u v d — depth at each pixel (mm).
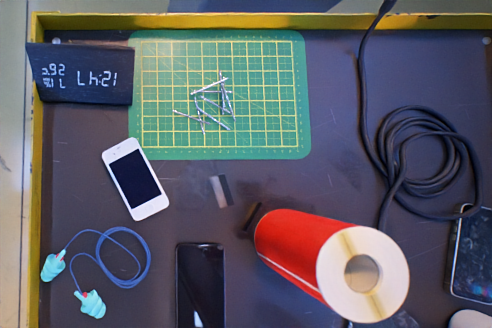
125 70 283
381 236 217
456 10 1140
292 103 329
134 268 314
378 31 341
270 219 303
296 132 326
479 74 337
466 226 314
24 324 1020
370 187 324
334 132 330
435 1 1142
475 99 335
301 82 331
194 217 320
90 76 291
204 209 321
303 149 324
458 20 323
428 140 330
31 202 291
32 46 268
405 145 321
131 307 311
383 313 212
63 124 328
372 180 325
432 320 312
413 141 329
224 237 318
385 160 321
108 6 1129
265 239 293
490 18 319
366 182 325
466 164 315
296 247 243
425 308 313
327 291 213
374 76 336
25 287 1032
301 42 336
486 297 307
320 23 328
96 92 308
